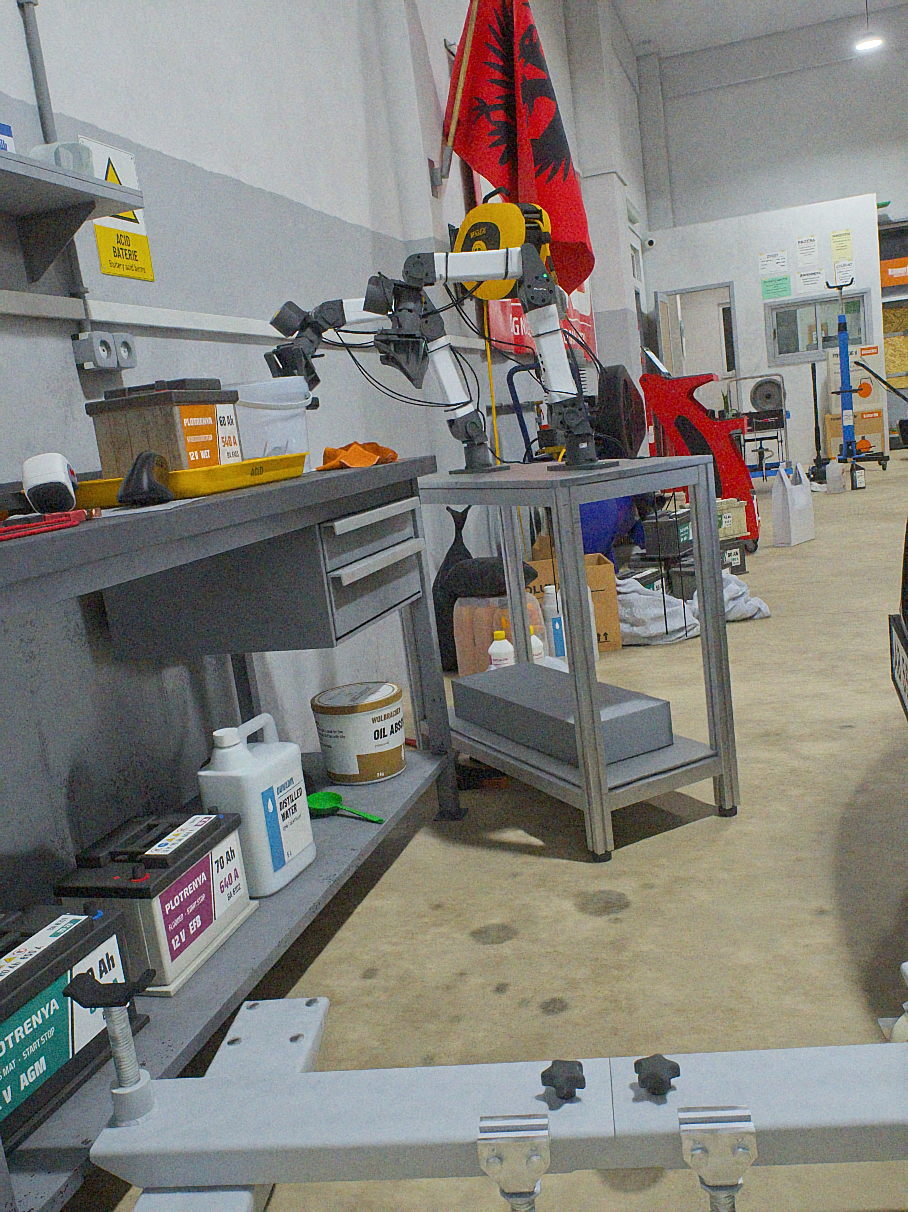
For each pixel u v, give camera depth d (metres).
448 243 4.182
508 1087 1.126
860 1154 1.013
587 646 2.040
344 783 2.292
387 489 2.176
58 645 1.997
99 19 2.247
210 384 1.805
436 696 2.401
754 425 8.678
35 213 1.949
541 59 4.087
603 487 2.021
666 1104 1.066
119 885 1.475
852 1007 1.523
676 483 2.102
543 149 4.111
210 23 2.706
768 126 11.987
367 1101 1.132
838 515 6.902
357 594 1.996
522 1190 1.004
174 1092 1.191
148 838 1.591
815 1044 1.449
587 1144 1.042
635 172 11.395
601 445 5.488
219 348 2.646
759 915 1.824
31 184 1.752
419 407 4.080
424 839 2.351
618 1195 1.218
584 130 7.892
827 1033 1.470
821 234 10.888
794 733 2.743
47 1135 1.205
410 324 2.091
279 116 3.060
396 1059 1.539
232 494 1.569
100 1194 1.329
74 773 2.017
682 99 12.195
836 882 1.907
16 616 1.894
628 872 2.056
